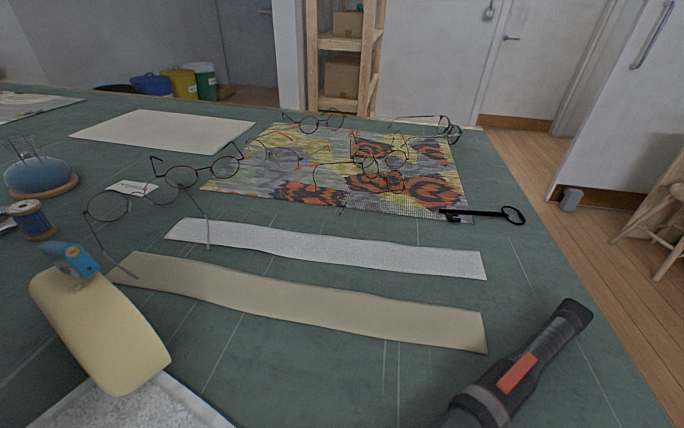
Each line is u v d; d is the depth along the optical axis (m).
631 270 1.716
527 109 3.497
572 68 3.205
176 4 3.488
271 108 0.897
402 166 0.611
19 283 0.329
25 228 0.374
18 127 0.685
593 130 1.956
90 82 2.614
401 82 3.450
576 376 0.275
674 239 1.935
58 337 0.281
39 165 0.456
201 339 0.287
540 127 3.585
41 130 0.677
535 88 3.363
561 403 0.255
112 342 0.203
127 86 2.742
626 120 1.894
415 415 0.242
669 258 1.599
